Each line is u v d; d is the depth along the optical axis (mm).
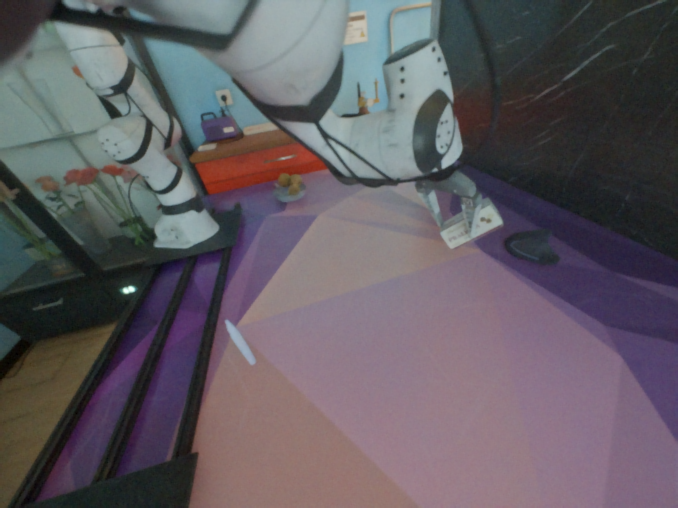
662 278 539
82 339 1690
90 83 623
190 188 834
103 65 604
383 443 378
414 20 1726
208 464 388
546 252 620
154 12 137
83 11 134
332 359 497
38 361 1592
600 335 461
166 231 863
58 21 122
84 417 473
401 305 578
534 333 482
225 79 1664
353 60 1770
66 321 1631
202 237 889
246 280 727
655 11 512
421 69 321
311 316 589
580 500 307
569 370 422
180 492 344
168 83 1608
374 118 346
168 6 132
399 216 890
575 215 755
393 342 508
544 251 621
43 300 1518
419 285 619
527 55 780
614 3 566
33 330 1619
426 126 308
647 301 502
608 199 669
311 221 950
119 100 672
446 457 356
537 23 730
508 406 394
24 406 1359
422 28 1761
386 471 353
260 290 685
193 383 476
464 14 973
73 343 1673
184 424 421
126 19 138
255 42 153
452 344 487
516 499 315
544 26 714
